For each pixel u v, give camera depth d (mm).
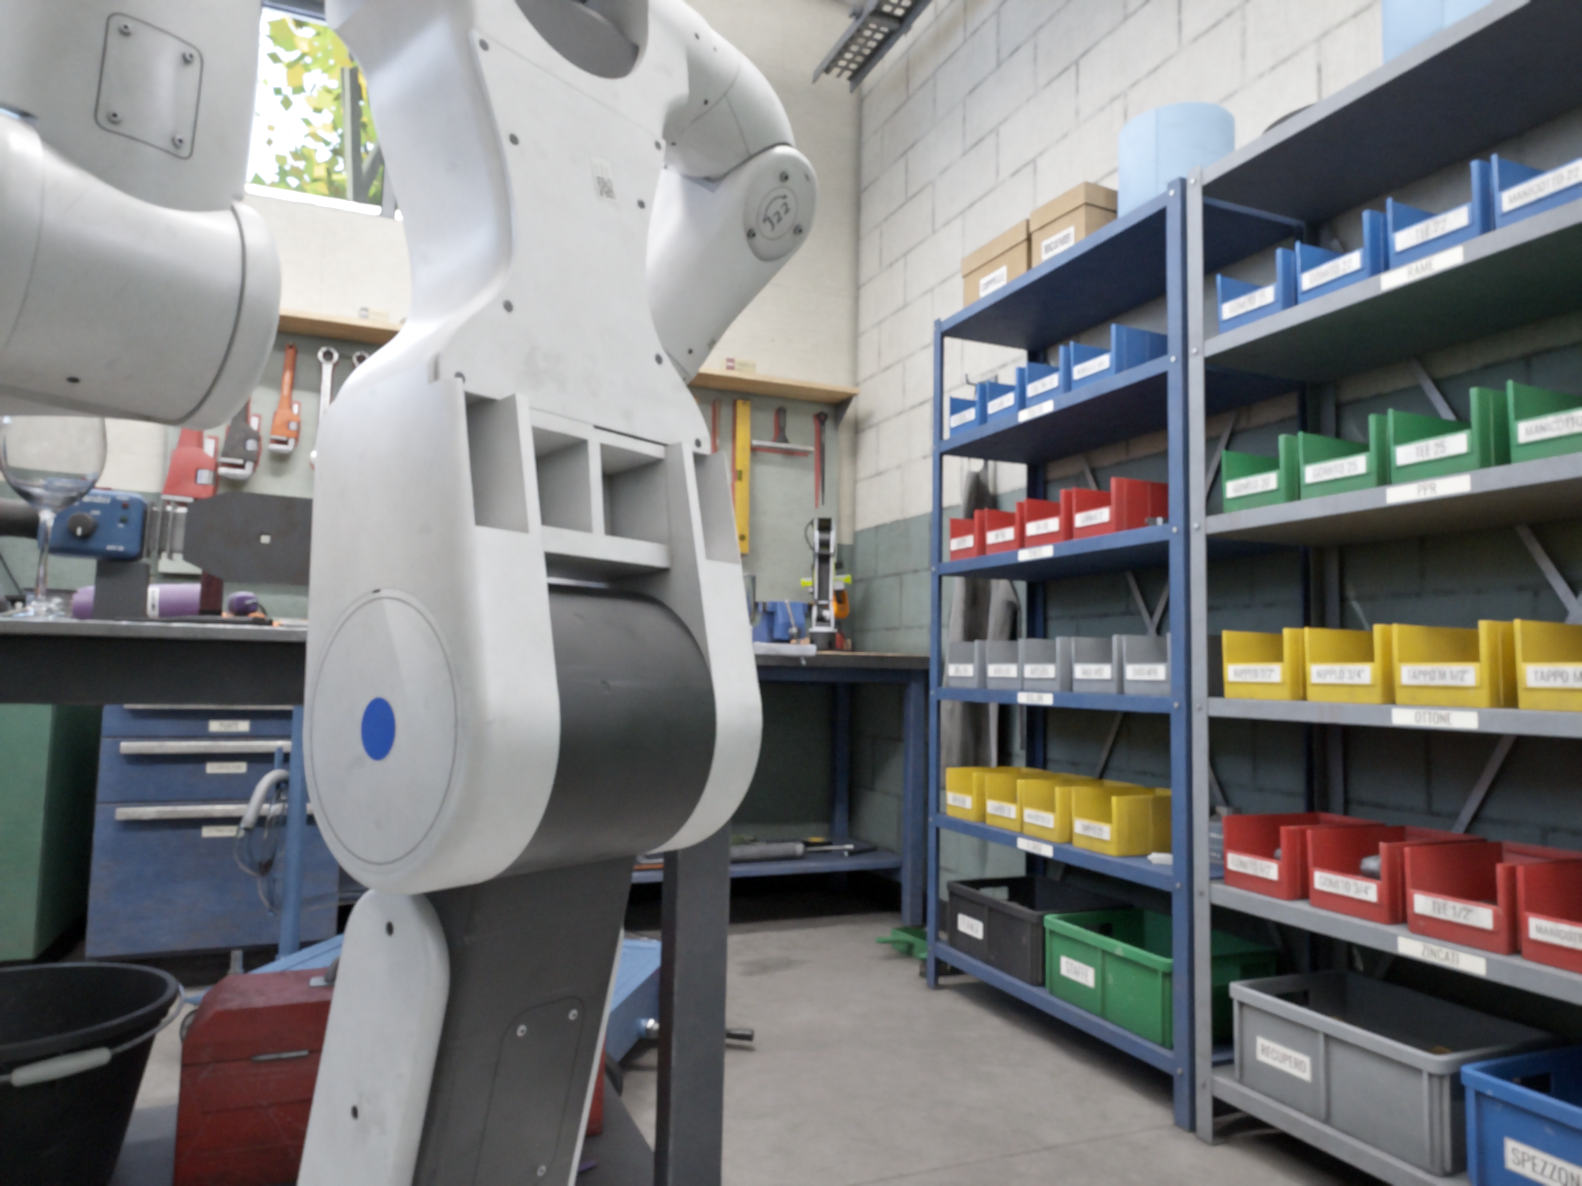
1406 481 1614
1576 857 1575
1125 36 2797
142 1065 1239
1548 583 1735
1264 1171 1777
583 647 510
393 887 480
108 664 928
